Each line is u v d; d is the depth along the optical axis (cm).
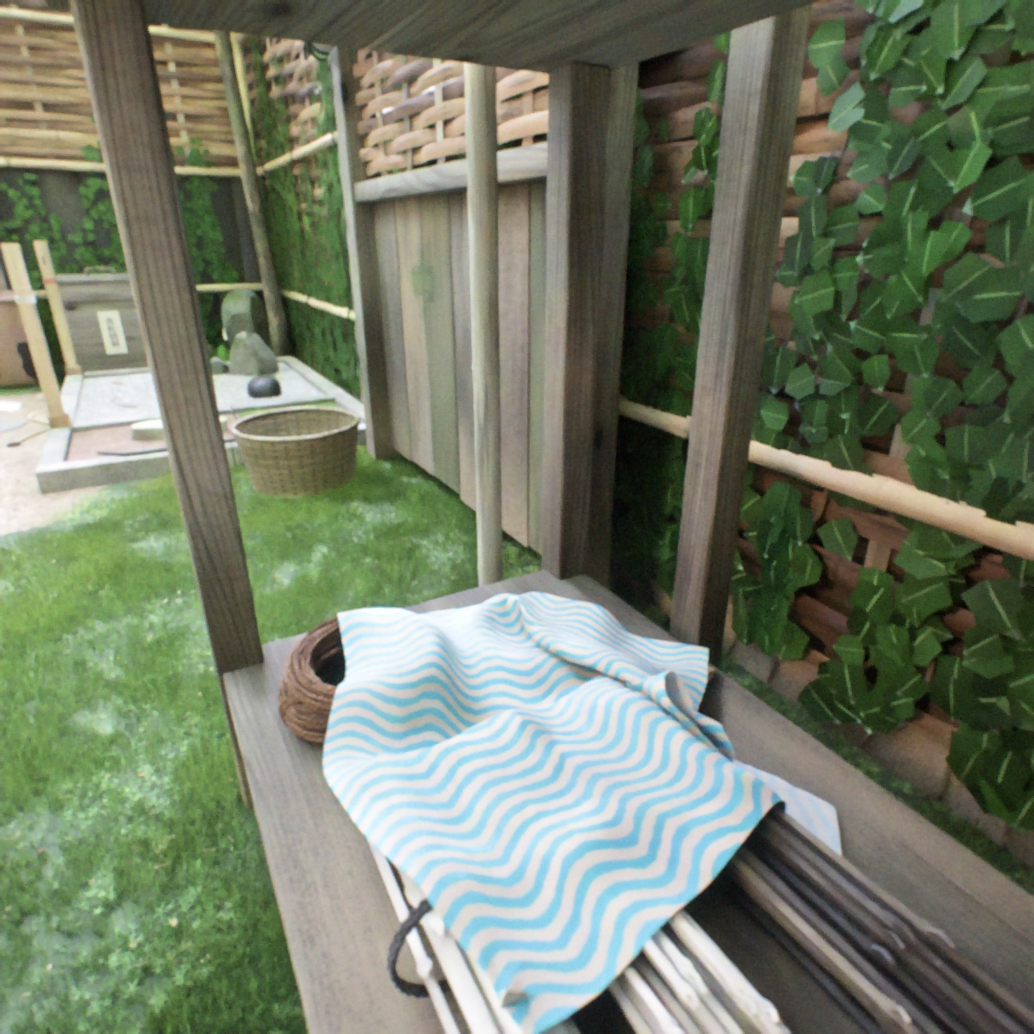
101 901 62.2
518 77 93.9
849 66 68.8
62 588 115.9
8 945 57.5
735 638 96.4
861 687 78.2
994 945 40.2
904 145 62.5
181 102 309.3
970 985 31.5
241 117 281.5
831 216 71.0
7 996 54.4
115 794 73.2
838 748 81.8
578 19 49.9
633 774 45.0
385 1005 37.0
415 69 122.9
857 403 72.8
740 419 68.6
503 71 98.4
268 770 53.3
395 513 149.3
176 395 54.7
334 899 42.9
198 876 64.3
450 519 145.8
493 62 62.3
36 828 69.8
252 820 70.9
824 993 37.6
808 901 38.0
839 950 34.3
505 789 43.3
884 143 64.3
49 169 292.2
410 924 34.3
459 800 42.5
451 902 34.2
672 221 94.6
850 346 71.3
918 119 60.9
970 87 57.2
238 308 316.9
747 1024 31.9
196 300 53.1
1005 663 63.3
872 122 64.7
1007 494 60.7
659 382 99.2
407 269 150.2
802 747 55.8
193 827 69.8
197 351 54.3
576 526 81.1
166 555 127.2
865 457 74.2
